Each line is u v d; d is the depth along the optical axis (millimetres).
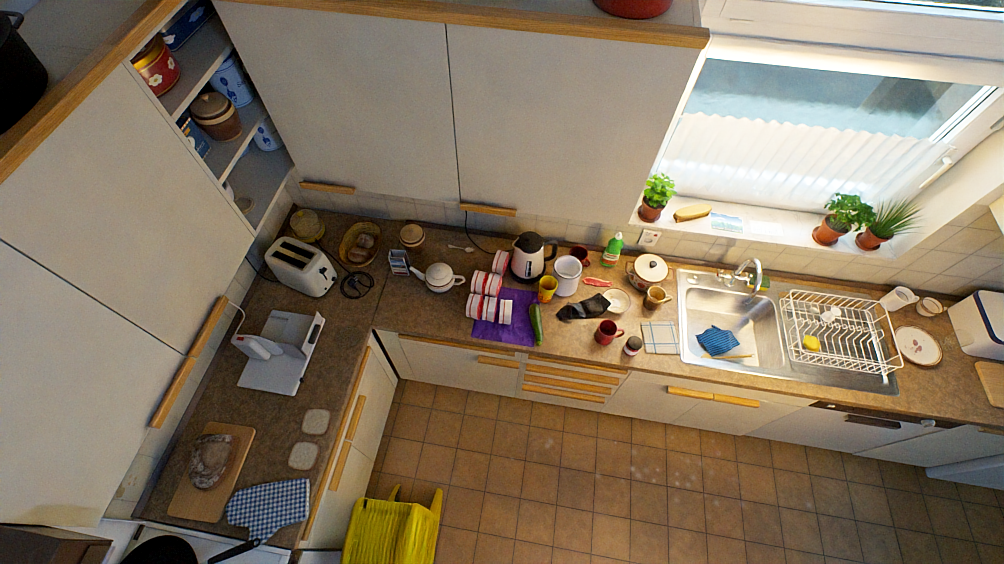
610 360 1917
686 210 2000
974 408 1817
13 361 854
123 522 1512
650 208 1934
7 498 879
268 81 1287
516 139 1314
